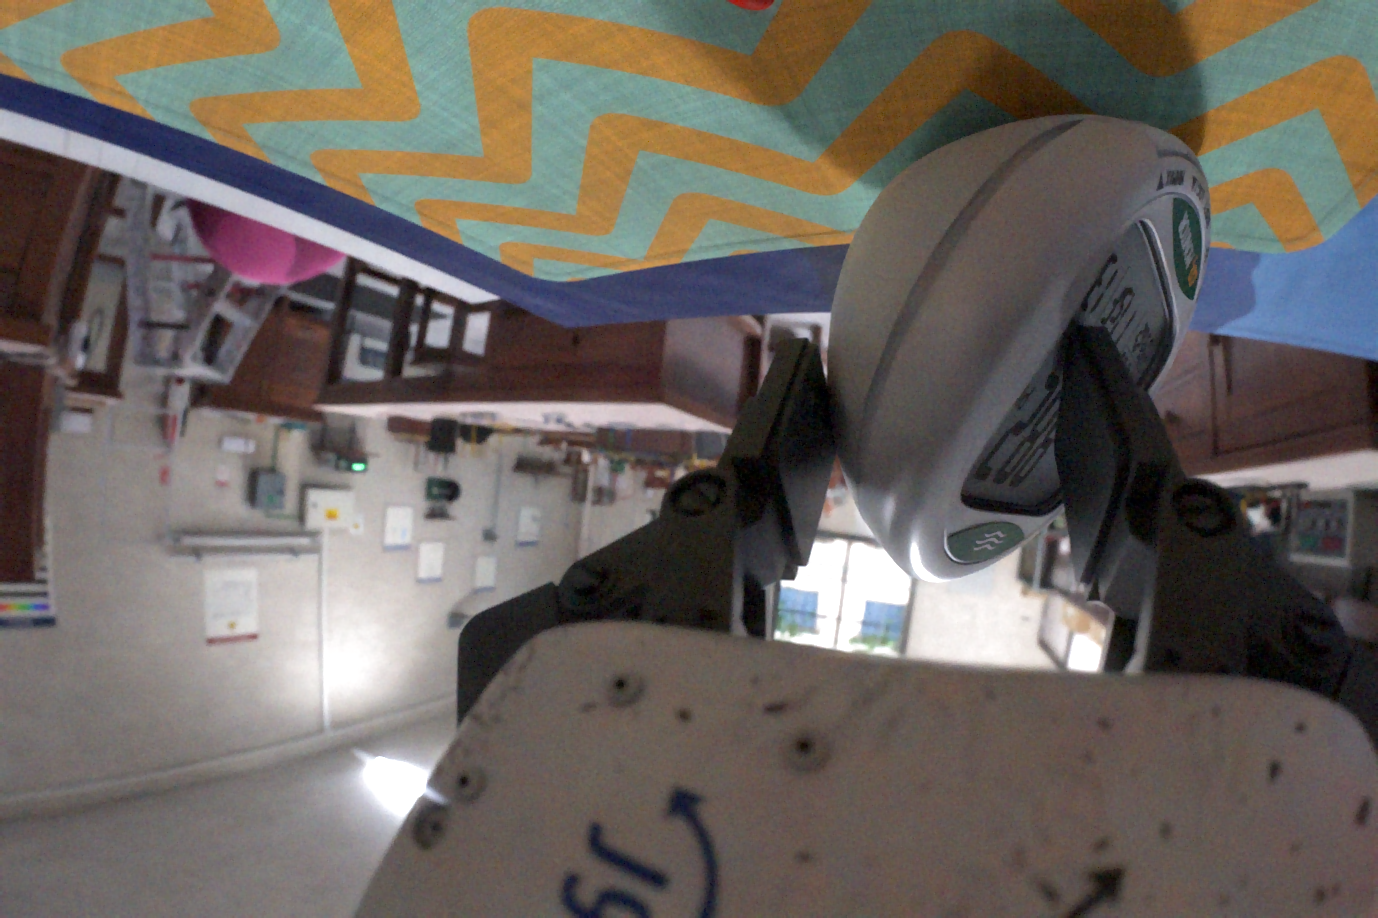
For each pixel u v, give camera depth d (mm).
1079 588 3152
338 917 1896
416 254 203
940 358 67
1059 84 68
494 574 5330
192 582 2647
